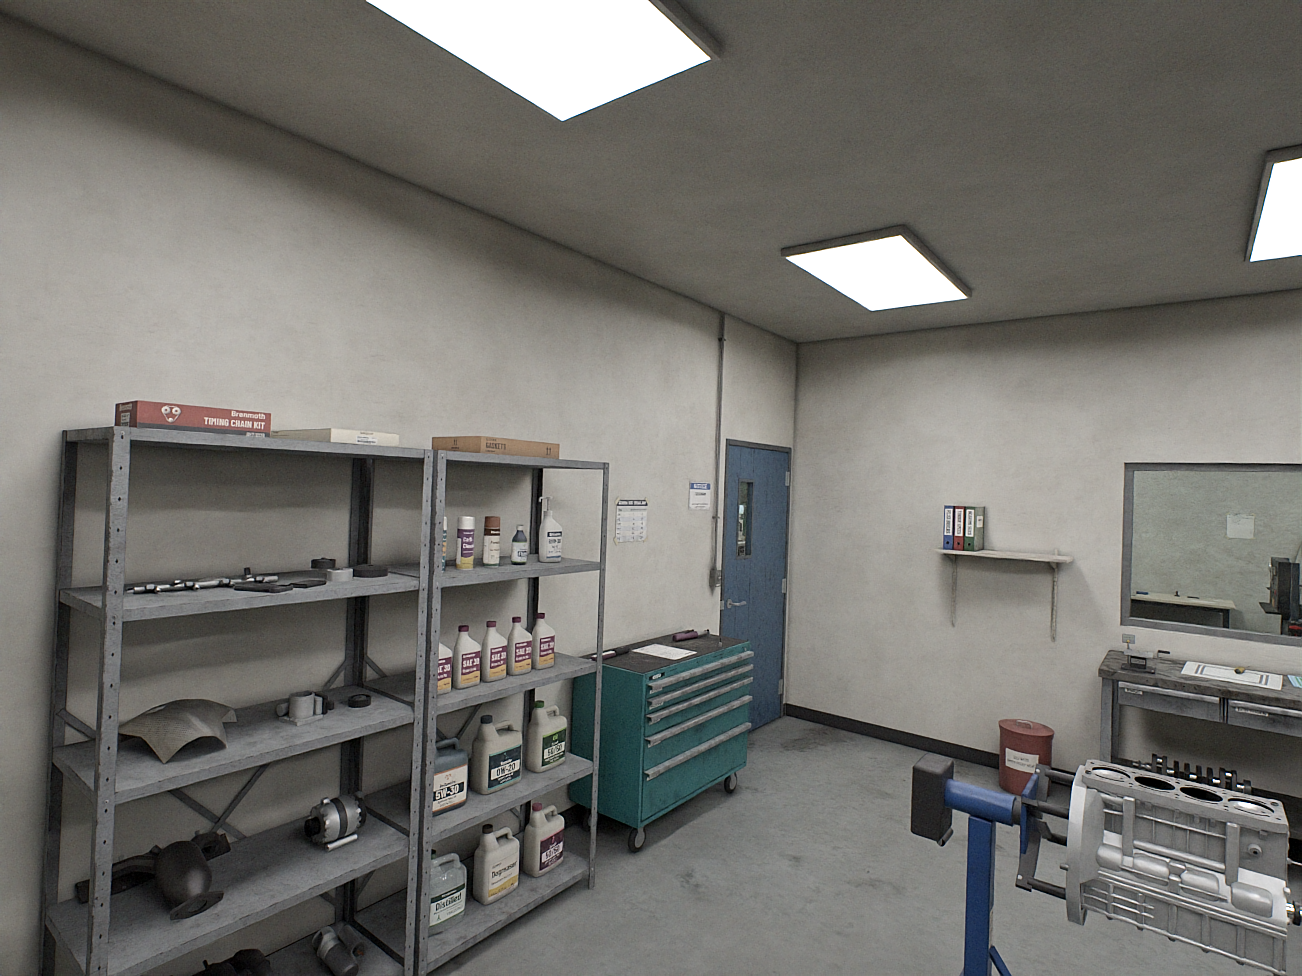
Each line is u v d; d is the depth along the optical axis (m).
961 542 4.549
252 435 2.063
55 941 1.987
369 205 2.699
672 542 4.329
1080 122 2.206
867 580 5.219
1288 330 3.818
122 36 1.940
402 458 2.497
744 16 1.768
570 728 3.645
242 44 1.957
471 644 2.682
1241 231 3.031
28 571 1.928
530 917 2.880
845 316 4.727
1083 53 1.866
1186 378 4.086
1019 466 4.613
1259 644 3.853
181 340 2.208
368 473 2.695
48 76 1.939
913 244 3.217
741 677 4.060
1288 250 3.122
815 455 5.506
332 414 2.600
